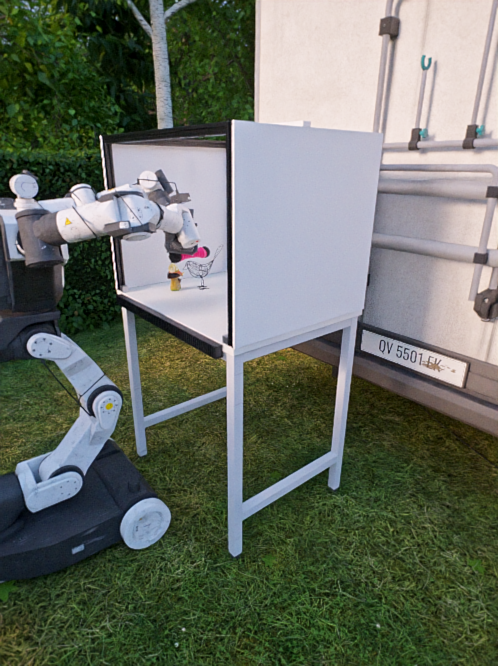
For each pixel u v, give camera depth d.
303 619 1.468
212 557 1.688
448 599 1.521
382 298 2.084
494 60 1.509
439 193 1.643
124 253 1.918
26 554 1.522
